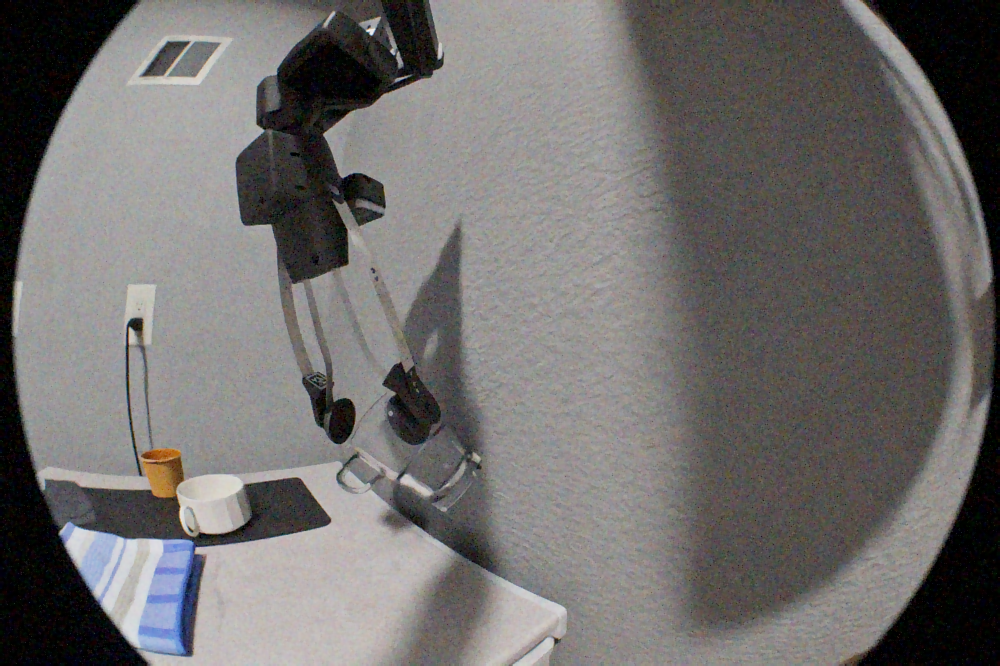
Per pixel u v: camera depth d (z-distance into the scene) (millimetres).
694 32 119
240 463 452
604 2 165
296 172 140
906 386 51
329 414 203
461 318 295
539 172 229
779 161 105
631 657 137
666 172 158
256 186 125
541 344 228
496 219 263
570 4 192
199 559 126
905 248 50
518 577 236
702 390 146
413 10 125
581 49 191
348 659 95
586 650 170
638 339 175
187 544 125
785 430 108
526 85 238
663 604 136
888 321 64
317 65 116
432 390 330
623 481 176
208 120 398
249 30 398
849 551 53
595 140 192
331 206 162
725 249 136
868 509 54
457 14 351
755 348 125
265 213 132
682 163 149
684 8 116
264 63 484
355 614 146
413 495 374
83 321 174
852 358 82
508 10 258
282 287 191
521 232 243
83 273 168
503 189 258
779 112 96
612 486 181
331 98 150
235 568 149
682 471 149
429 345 335
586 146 198
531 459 231
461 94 314
